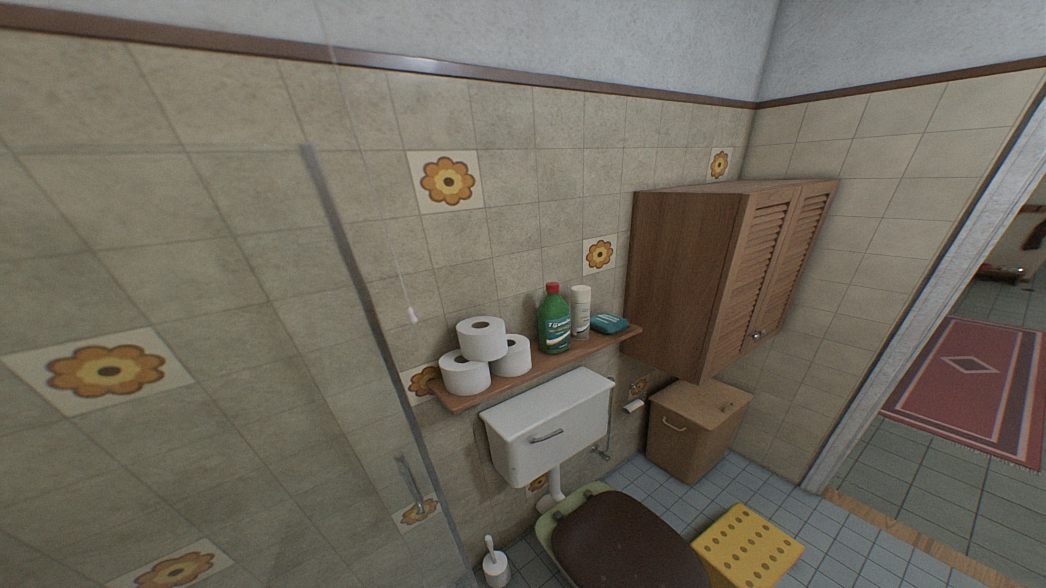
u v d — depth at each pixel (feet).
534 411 3.358
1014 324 10.213
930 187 3.254
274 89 1.637
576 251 3.278
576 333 3.399
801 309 4.497
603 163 3.025
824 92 3.541
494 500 4.220
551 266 3.167
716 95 3.589
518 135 2.454
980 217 3.094
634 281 3.846
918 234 3.432
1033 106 2.709
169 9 1.391
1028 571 4.274
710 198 2.869
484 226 2.593
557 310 2.950
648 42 2.818
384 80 1.871
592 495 4.326
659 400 5.340
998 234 3.075
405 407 2.110
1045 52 2.587
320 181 1.395
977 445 6.107
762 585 3.876
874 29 3.161
